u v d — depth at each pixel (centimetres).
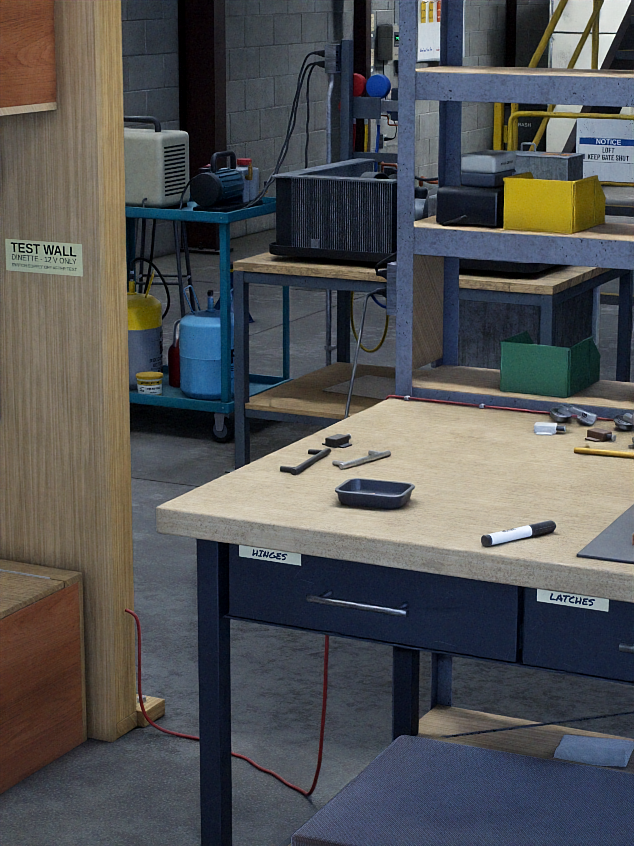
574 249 364.5
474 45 1598.7
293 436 727.3
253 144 1273.7
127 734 443.6
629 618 279.4
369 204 641.2
